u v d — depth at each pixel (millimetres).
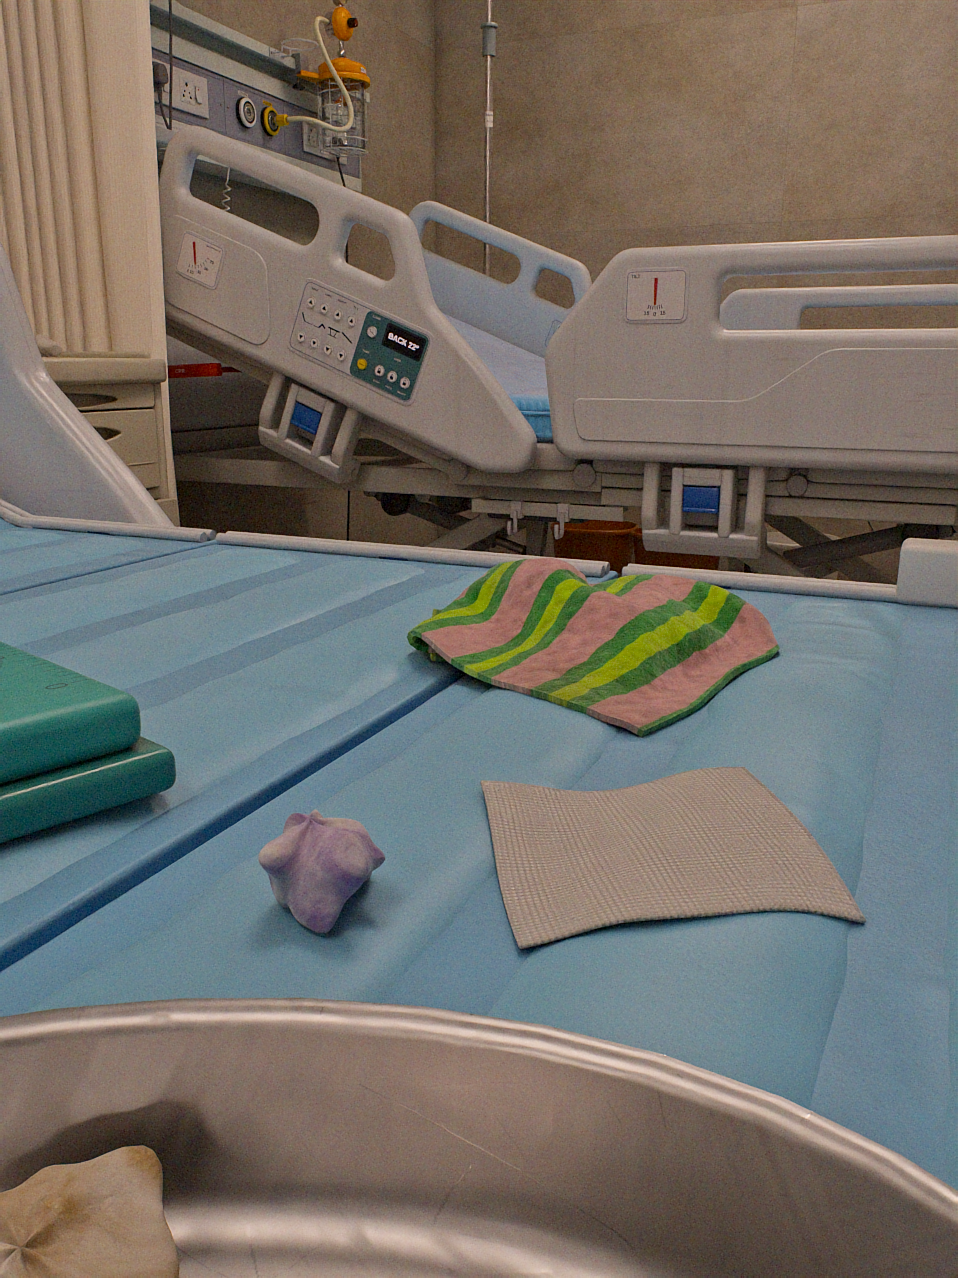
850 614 637
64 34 1745
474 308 2763
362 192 3256
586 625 512
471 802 359
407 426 1856
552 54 3428
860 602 690
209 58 2456
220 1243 174
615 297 1656
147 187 1805
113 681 501
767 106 3210
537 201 3560
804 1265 152
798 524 2307
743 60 3206
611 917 279
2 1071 173
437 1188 176
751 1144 157
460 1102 175
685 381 1643
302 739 433
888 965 271
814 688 486
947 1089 225
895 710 473
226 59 2511
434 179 3679
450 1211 174
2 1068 173
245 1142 179
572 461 1830
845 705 464
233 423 2532
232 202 2689
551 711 454
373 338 1840
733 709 462
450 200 3682
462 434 1817
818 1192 151
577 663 493
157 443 1816
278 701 465
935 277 3136
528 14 3428
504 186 3594
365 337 1846
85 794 337
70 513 1059
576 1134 169
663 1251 164
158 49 2303
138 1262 145
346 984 255
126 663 522
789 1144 153
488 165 3007
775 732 424
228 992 248
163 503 1795
